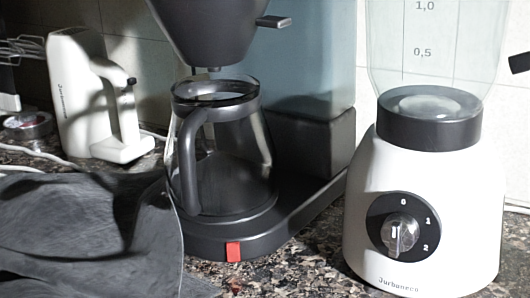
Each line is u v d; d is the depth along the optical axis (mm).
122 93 847
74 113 866
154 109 1009
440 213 533
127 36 981
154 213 664
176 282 580
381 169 554
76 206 722
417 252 545
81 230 700
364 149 581
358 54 792
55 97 873
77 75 848
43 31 1075
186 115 622
